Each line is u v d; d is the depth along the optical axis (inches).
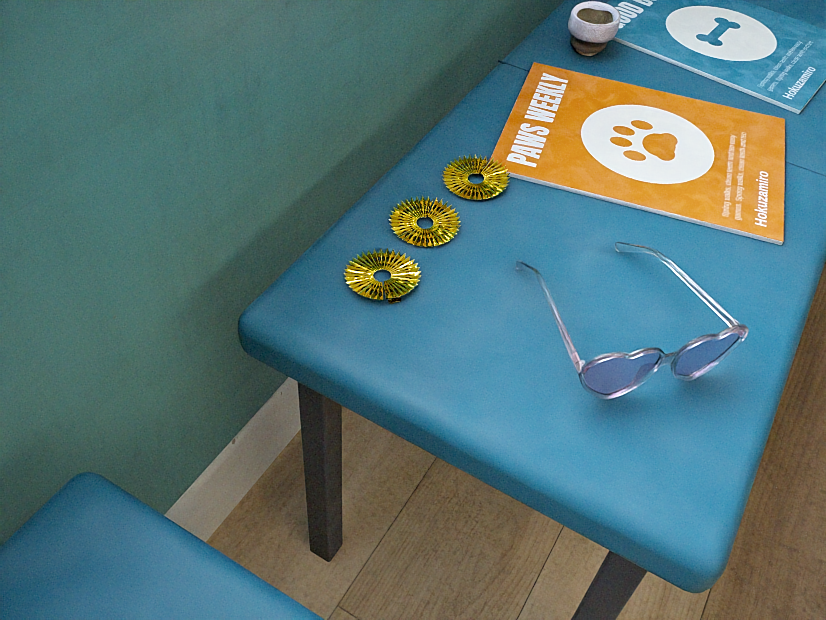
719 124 32.75
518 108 32.65
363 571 36.88
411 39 34.78
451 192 28.98
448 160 30.28
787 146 32.30
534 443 21.77
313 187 32.59
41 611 17.91
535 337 24.42
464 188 29.05
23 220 19.95
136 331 26.07
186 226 26.06
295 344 23.80
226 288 29.91
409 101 37.32
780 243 28.02
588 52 35.86
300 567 36.83
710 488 21.14
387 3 31.58
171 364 28.77
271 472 40.13
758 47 37.41
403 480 40.27
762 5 40.89
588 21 36.45
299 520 38.43
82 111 20.15
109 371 25.70
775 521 39.96
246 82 25.65
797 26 39.11
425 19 35.17
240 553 37.12
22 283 20.81
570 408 22.66
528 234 27.65
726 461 21.75
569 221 28.26
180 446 31.90
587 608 26.85
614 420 22.46
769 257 27.60
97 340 24.50
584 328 24.79
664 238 27.95
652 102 33.58
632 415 22.62
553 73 34.70
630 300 25.75
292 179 30.82
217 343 31.05
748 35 38.17
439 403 22.50
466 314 24.90
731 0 40.63
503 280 26.03
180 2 21.56
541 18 49.39
